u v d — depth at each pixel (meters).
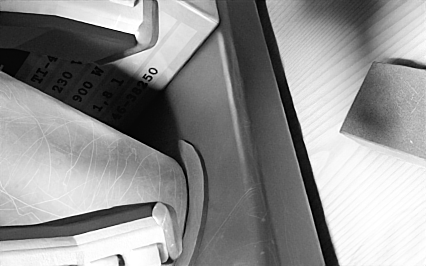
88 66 0.452
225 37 0.433
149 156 0.376
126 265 0.143
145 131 0.470
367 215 0.334
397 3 0.384
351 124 0.338
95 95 0.468
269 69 0.435
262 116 0.386
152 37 0.156
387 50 0.374
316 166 0.383
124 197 0.345
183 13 0.432
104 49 0.157
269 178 0.345
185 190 0.374
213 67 0.423
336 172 0.367
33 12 0.138
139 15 0.155
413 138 0.299
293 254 0.314
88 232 0.140
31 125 0.329
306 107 0.415
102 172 0.342
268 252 0.306
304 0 0.470
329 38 0.425
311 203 0.374
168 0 0.425
